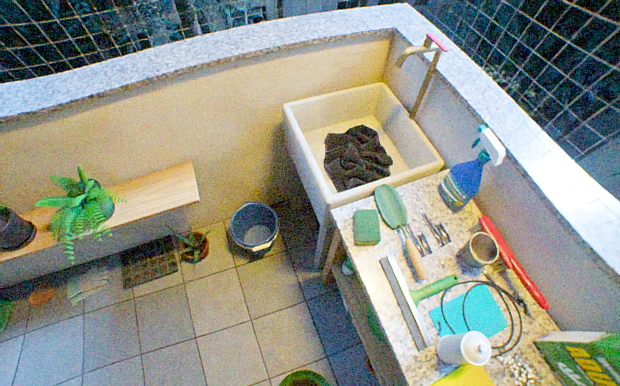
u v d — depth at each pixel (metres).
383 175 1.074
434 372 0.605
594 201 0.591
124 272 1.472
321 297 1.475
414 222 0.807
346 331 1.386
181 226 1.582
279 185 1.598
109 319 1.371
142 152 1.034
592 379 0.526
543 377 0.596
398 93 1.095
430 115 0.954
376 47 1.020
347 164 1.055
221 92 0.955
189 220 1.560
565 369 0.570
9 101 0.736
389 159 1.103
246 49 0.851
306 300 1.466
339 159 1.090
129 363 1.269
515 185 0.692
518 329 0.650
